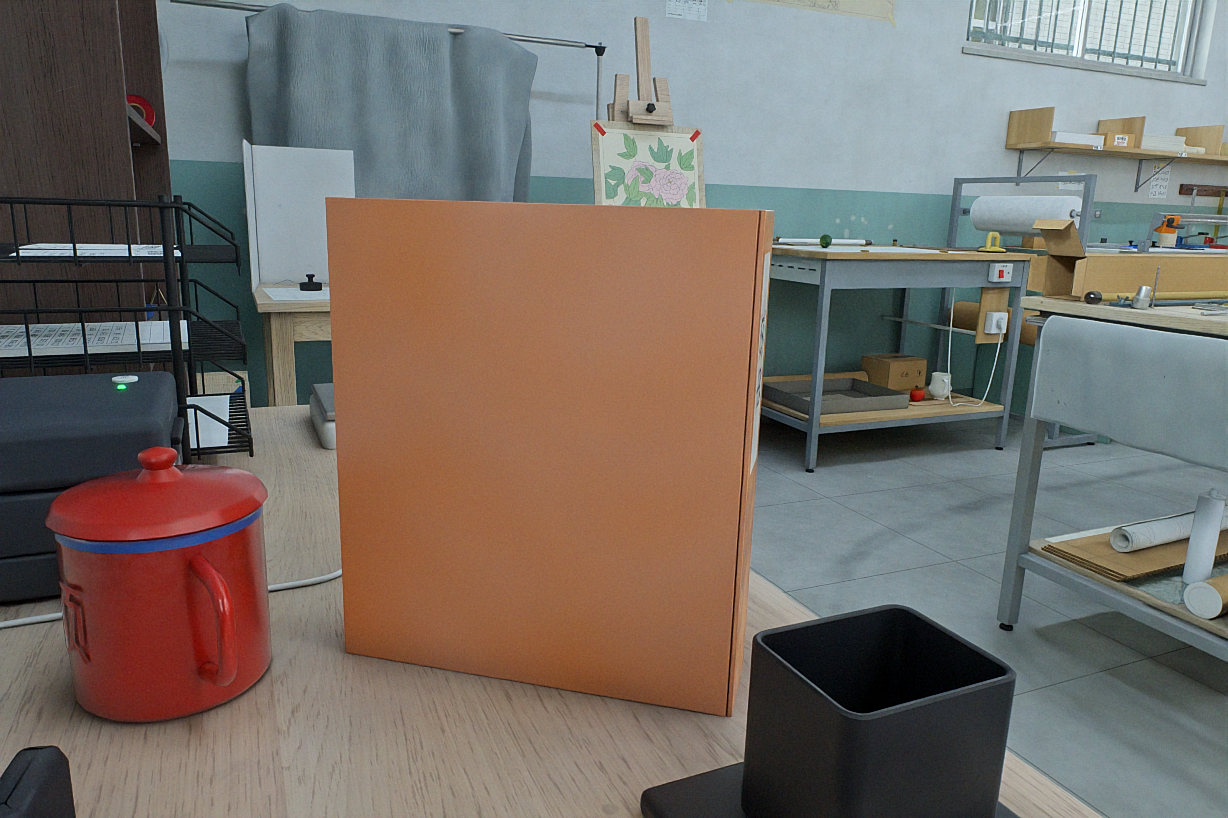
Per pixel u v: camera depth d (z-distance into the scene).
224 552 0.391
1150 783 1.553
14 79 0.924
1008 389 3.707
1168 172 4.895
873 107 3.981
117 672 0.380
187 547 0.377
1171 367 1.604
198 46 2.841
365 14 3.025
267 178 2.668
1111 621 2.181
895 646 0.340
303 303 2.253
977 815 0.295
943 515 2.922
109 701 0.384
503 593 0.424
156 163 1.753
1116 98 4.604
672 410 0.383
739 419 0.376
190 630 0.385
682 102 3.587
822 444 3.779
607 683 0.420
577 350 0.388
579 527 0.406
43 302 0.979
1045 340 1.843
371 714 0.402
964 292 4.457
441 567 0.429
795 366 4.117
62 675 0.426
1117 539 2.015
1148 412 1.643
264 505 0.671
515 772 0.364
